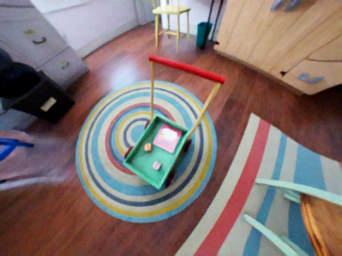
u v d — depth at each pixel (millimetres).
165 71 1021
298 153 568
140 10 1514
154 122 652
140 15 1591
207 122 737
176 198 541
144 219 499
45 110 695
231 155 626
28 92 553
